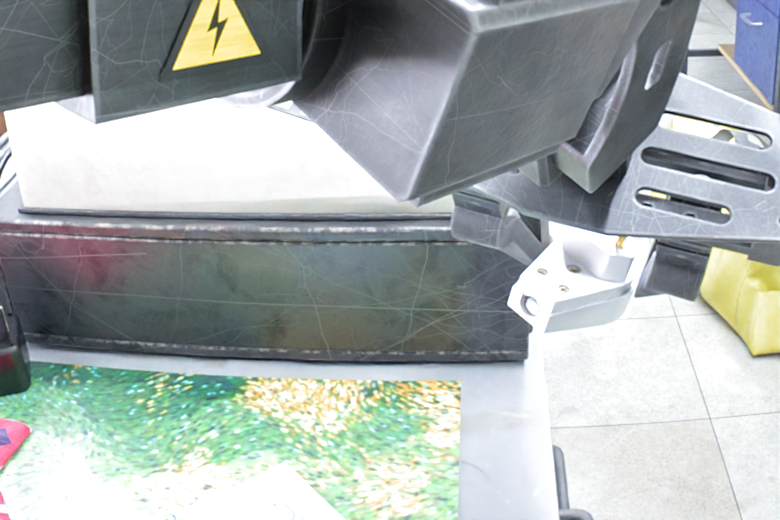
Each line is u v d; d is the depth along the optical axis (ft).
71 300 1.886
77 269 1.859
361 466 1.569
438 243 1.775
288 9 0.421
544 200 0.955
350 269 1.805
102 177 1.830
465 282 1.796
